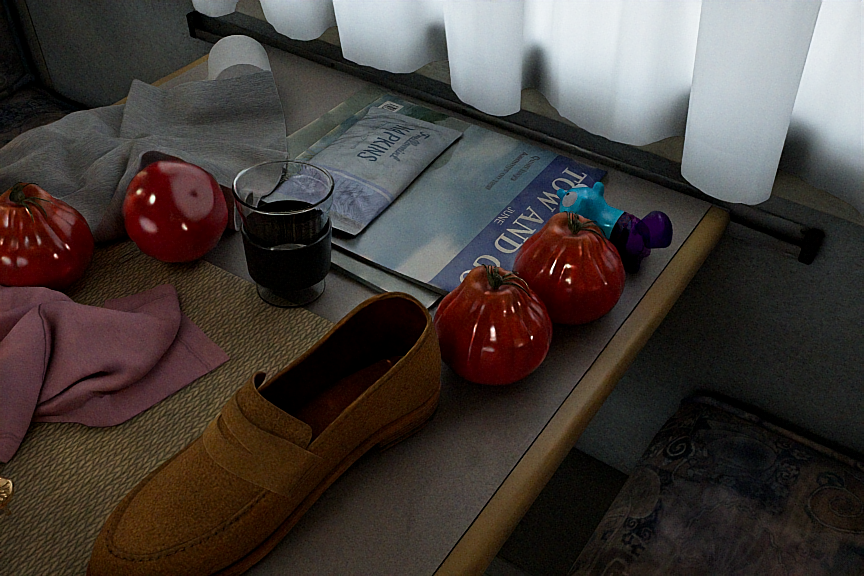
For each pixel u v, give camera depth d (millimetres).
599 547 933
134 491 591
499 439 687
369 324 677
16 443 666
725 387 1084
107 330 729
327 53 1158
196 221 790
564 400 718
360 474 662
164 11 1310
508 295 680
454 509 639
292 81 1112
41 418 694
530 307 695
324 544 617
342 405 673
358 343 684
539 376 737
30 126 1515
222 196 824
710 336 1051
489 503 645
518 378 701
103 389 689
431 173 945
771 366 1023
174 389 717
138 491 593
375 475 661
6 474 657
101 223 839
